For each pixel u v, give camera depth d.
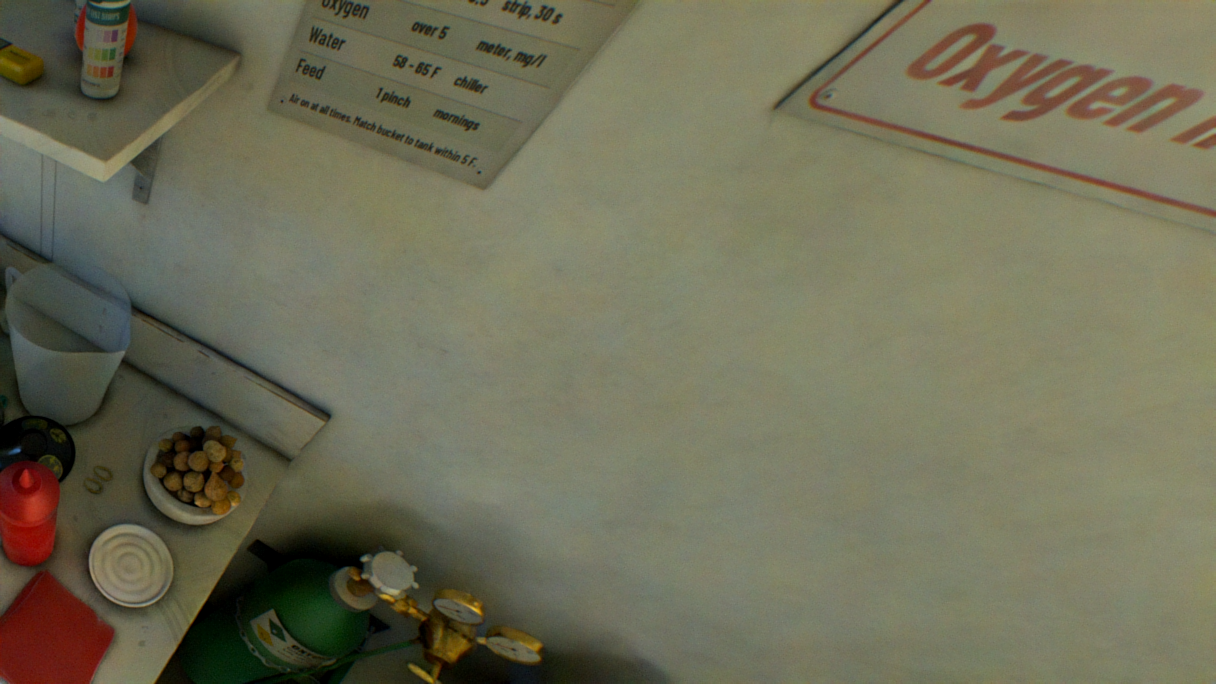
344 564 0.975
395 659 1.087
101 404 0.898
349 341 0.654
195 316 0.789
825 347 0.400
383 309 0.598
